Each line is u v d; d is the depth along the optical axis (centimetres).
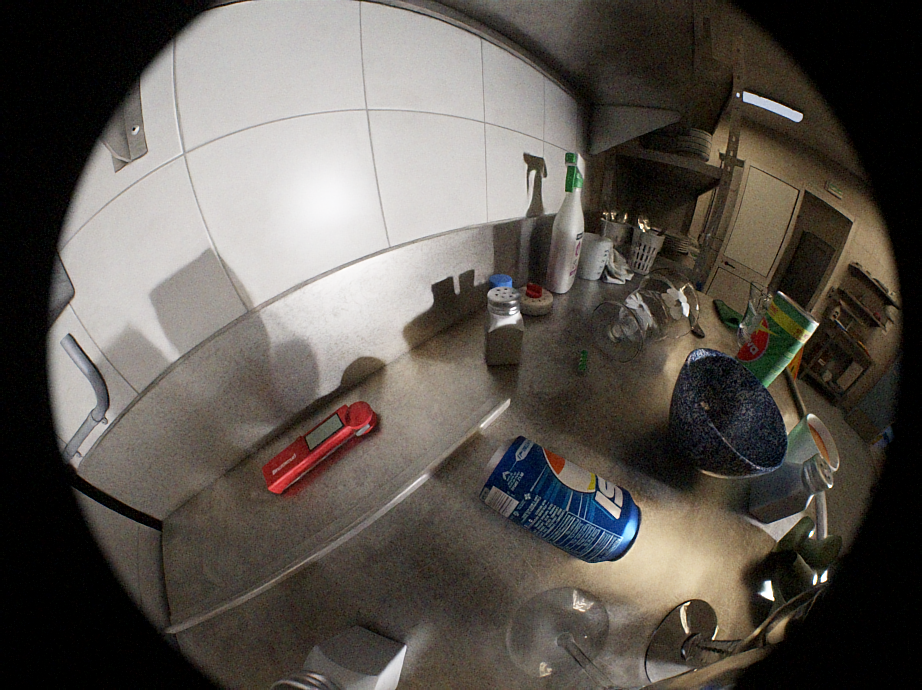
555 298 41.4
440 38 10.1
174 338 8.5
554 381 25.6
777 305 9.7
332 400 24.2
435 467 17.1
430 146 19.6
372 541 12.6
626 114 28.7
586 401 23.0
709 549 7.5
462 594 9.8
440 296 30.5
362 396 24.8
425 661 5.1
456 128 20.0
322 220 16.4
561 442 19.5
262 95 5.4
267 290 15.2
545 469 12.4
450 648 6.2
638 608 6.4
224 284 11.5
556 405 23.0
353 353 24.1
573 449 18.8
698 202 148.3
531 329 33.8
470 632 7.3
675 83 11.6
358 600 8.4
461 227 29.6
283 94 6.7
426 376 27.2
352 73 9.0
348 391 25.4
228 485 12.9
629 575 8.9
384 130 15.2
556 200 43.6
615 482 15.5
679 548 9.0
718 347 27.7
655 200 99.8
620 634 5.1
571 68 18.8
